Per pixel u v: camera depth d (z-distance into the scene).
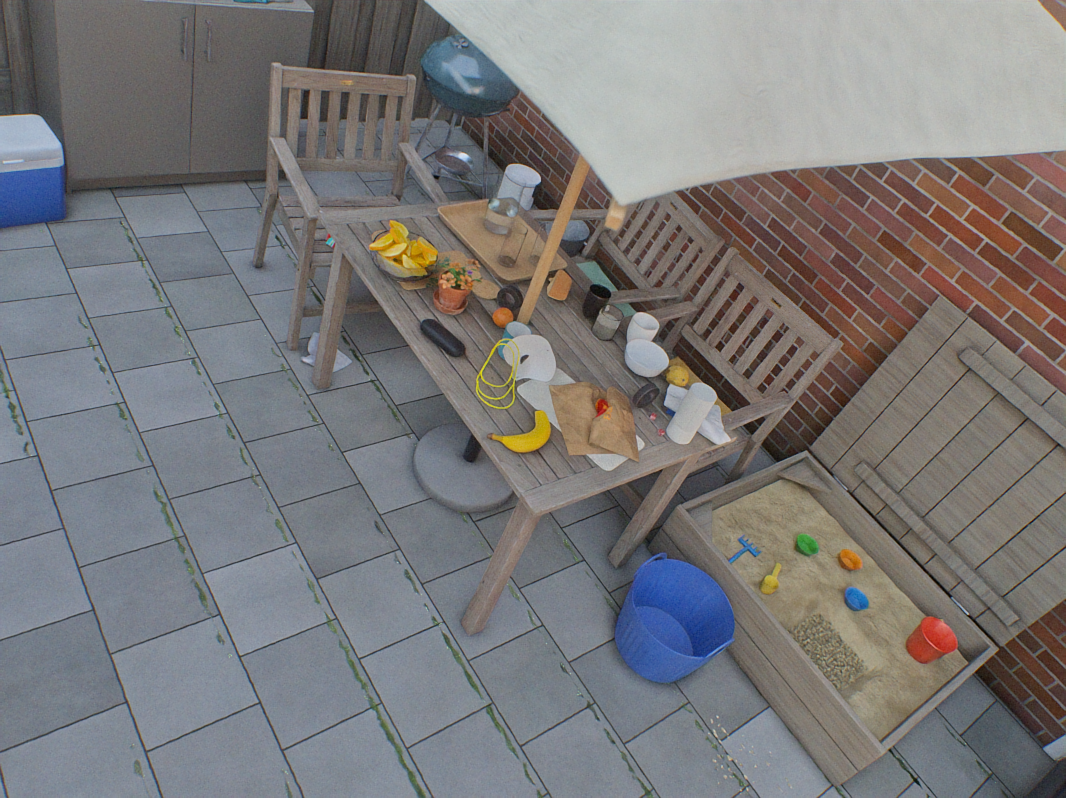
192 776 2.062
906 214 2.995
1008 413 2.798
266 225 3.319
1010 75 1.748
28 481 2.484
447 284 2.402
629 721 2.560
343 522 2.743
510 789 2.294
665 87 0.940
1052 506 2.735
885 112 1.475
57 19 2.960
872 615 3.014
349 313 3.245
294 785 2.124
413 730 2.325
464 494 2.925
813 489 3.369
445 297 2.471
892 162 2.993
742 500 3.227
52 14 2.970
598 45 0.979
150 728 2.110
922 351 2.985
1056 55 1.816
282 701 2.266
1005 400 2.799
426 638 2.540
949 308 2.895
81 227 3.344
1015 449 2.797
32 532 2.376
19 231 3.216
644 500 2.770
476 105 3.711
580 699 2.560
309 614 2.473
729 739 2.626
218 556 2.512
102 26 3.062
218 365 3.055
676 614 2.880
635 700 2.619
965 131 1.642
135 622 2.289
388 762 2.241
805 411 3.526
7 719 2.018
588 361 2.558
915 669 2.887
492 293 2.639
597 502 3.177
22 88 3.490
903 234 3.020
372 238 2.644
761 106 1.105
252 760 2.134
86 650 2.194
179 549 2.487
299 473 2.827
